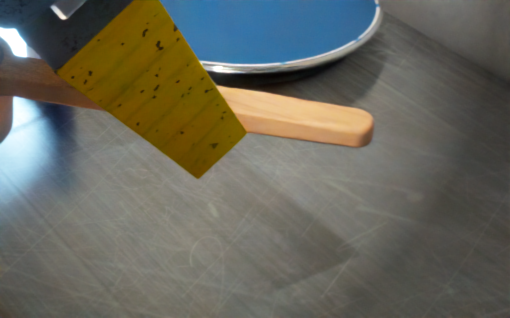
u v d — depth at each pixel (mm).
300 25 777
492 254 594
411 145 688
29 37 289
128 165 679
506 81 759
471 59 785
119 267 597
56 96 368
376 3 803
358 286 577
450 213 627
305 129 356
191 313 564
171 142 339
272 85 755
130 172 673
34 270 596
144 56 310
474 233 611
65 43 292
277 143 695
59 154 691
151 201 648
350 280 582
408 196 643
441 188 648
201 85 331
